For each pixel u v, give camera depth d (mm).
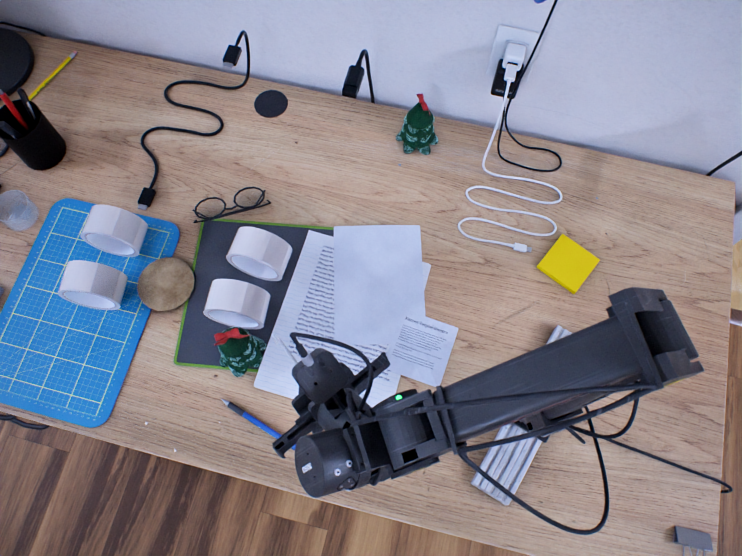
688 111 1008
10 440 1663
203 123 1153
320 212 1088
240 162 1124
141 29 1164
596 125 1098
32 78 1190
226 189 1104
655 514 912
